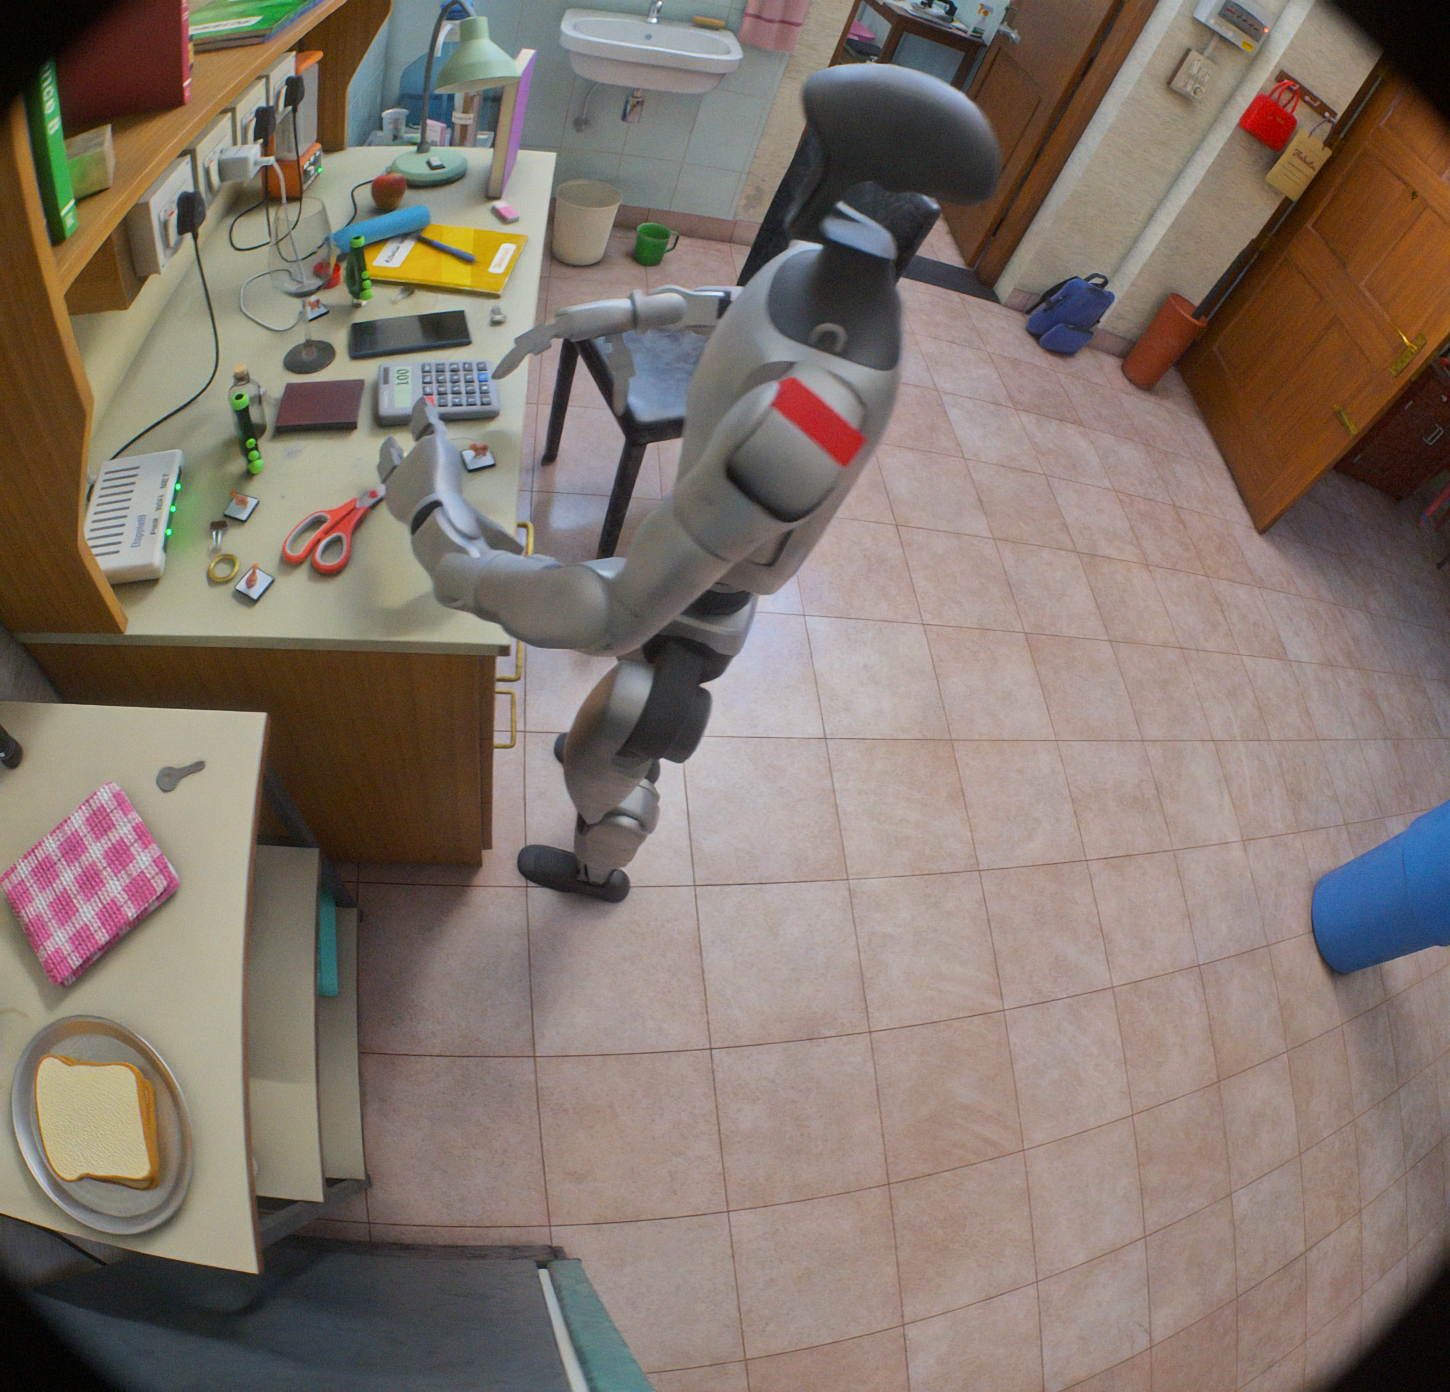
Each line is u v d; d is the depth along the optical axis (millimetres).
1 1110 421
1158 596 2267
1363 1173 1489
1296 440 2439
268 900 880
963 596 2022
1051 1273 1254
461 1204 1114
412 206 1096
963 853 1670
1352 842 2045
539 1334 598
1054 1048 1503
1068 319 2686
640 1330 1071
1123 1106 1468
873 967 1502
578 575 585
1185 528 2502
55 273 333
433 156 1142
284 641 717
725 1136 1283
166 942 552
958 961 1549
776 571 693
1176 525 2491
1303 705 2265
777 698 1734
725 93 2047
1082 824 1786
